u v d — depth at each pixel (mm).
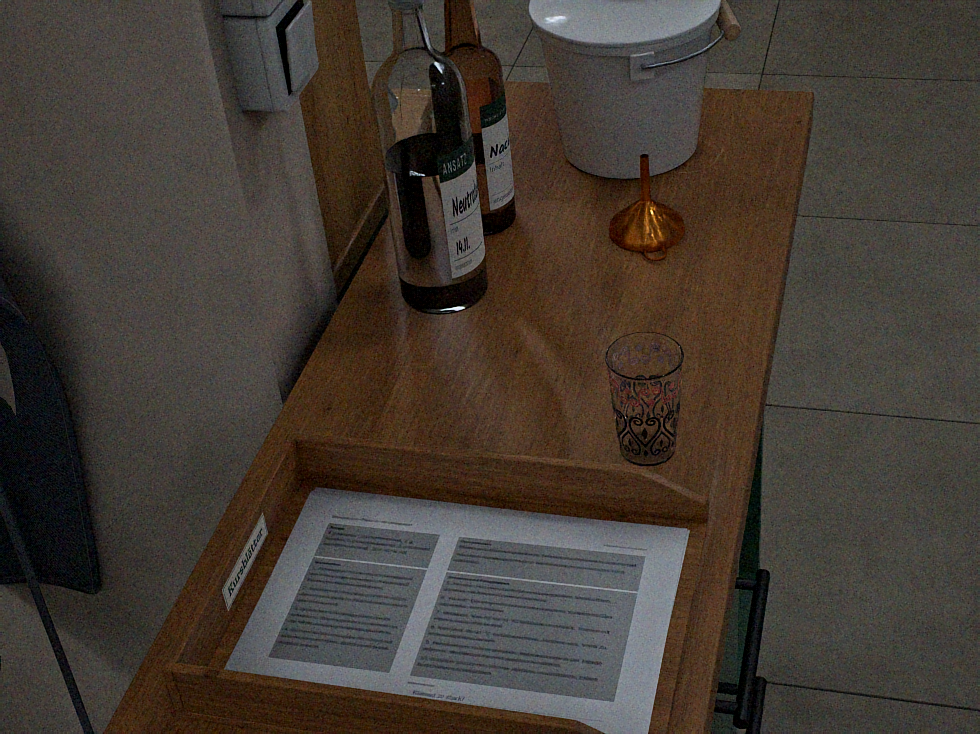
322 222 1388
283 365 1325
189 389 1361
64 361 1379
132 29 1134
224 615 1061
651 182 1507
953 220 2928
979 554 2226
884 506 2323
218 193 1212
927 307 2714
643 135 1476
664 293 1354
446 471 1143
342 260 1523
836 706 2030
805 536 2288
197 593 1109
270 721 993
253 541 1099
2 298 1269
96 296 1318
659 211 1412
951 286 2758
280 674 1029
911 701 2028
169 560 1524
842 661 2090
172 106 1169
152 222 1248
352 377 1299
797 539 2285
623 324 1323
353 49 1520
